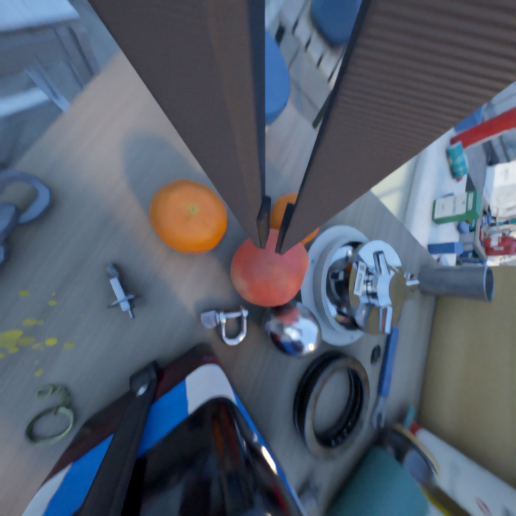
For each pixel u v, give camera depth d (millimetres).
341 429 253
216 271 186
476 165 3452
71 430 131
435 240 957
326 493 251
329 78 892
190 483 65
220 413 90
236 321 195
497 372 326
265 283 136
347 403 274
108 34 782
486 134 985
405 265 378
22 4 217
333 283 232
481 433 313
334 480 259
